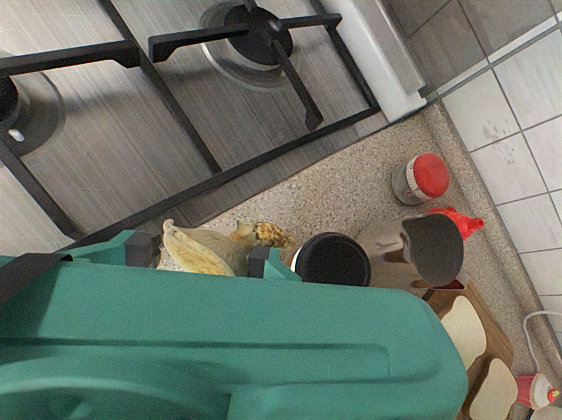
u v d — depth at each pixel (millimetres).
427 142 492
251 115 321
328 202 359
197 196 271
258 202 303
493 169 485
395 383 77
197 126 282
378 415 68
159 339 73
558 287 539
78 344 65
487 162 485
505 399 483
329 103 393
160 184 255
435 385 82
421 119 490
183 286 94
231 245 141
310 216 341
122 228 225
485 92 421
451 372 90
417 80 400
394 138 445
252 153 318
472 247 529
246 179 310
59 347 63
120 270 90
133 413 51
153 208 241
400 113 436
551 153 416
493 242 555
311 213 342
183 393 56
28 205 194
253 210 299
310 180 347
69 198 210
